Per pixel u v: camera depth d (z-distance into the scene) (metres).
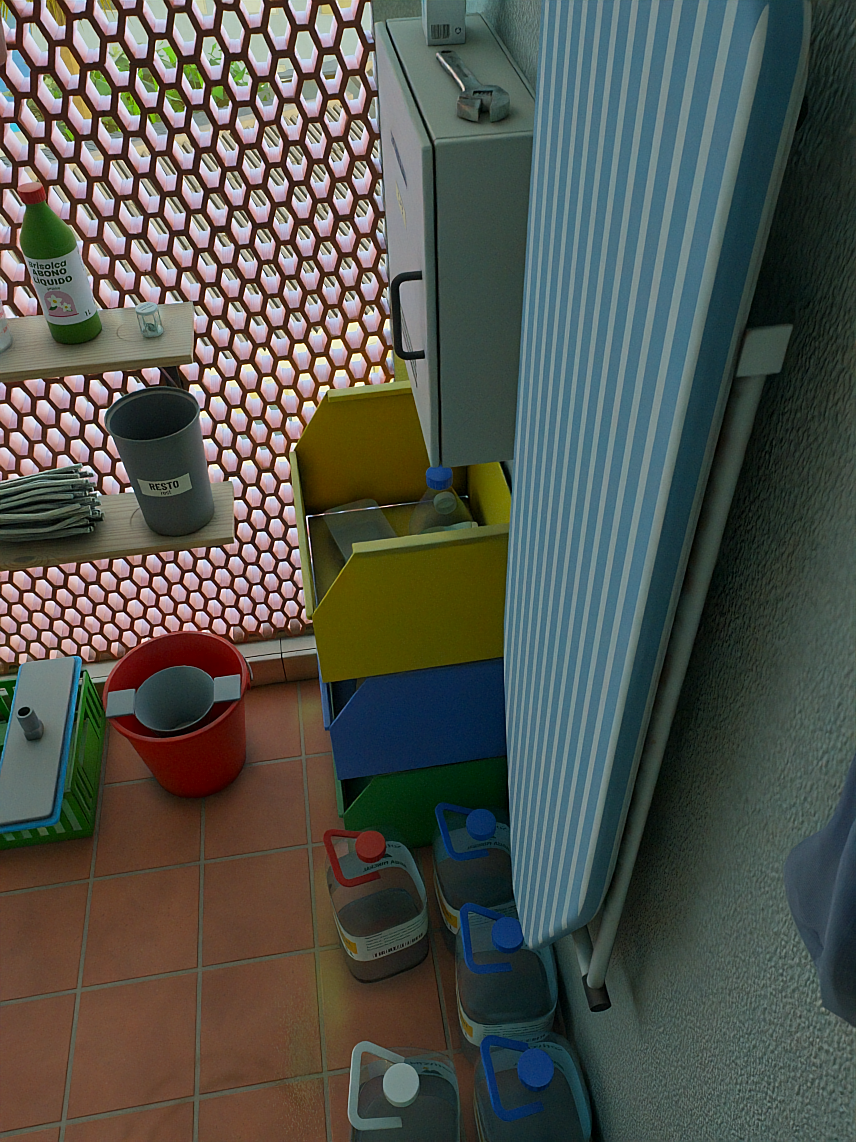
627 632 0.651
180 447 1.596
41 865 1.887
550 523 0.838
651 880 0.961
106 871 1.874
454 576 1.378
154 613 2.102
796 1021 0.659
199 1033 1.658
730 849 0.737
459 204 0.982
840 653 0.534
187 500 1.676
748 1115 0.777
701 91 0.443
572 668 0.821
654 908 0.964
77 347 1.479
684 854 0.848
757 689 0.649
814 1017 0.630
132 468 1.618
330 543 1.718
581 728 0.815
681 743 0.817
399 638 1.451
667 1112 1.017
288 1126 1.554
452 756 1.689
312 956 1.745
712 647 0.720
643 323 0.551
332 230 1.531
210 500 1.737
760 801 0.669
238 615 2.126
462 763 1.708
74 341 1.479
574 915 0.942
